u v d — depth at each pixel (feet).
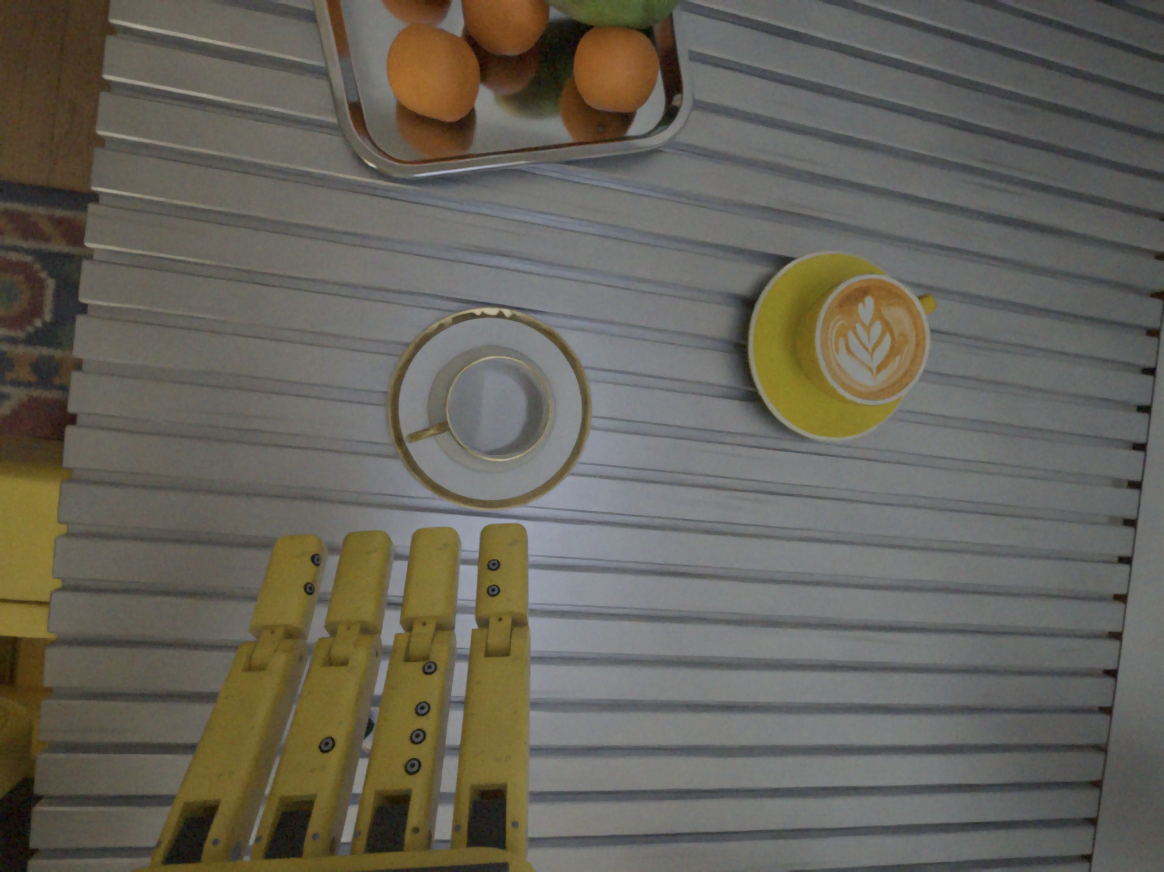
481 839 0.404
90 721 1.336
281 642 0.529
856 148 1.660
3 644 2.702
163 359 1.338
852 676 1.722
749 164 1.640
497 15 1.314
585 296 1.524
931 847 1.800
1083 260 1.829
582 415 1.458
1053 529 1.845
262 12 1.350
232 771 0.439
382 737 0.455
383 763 0.441
